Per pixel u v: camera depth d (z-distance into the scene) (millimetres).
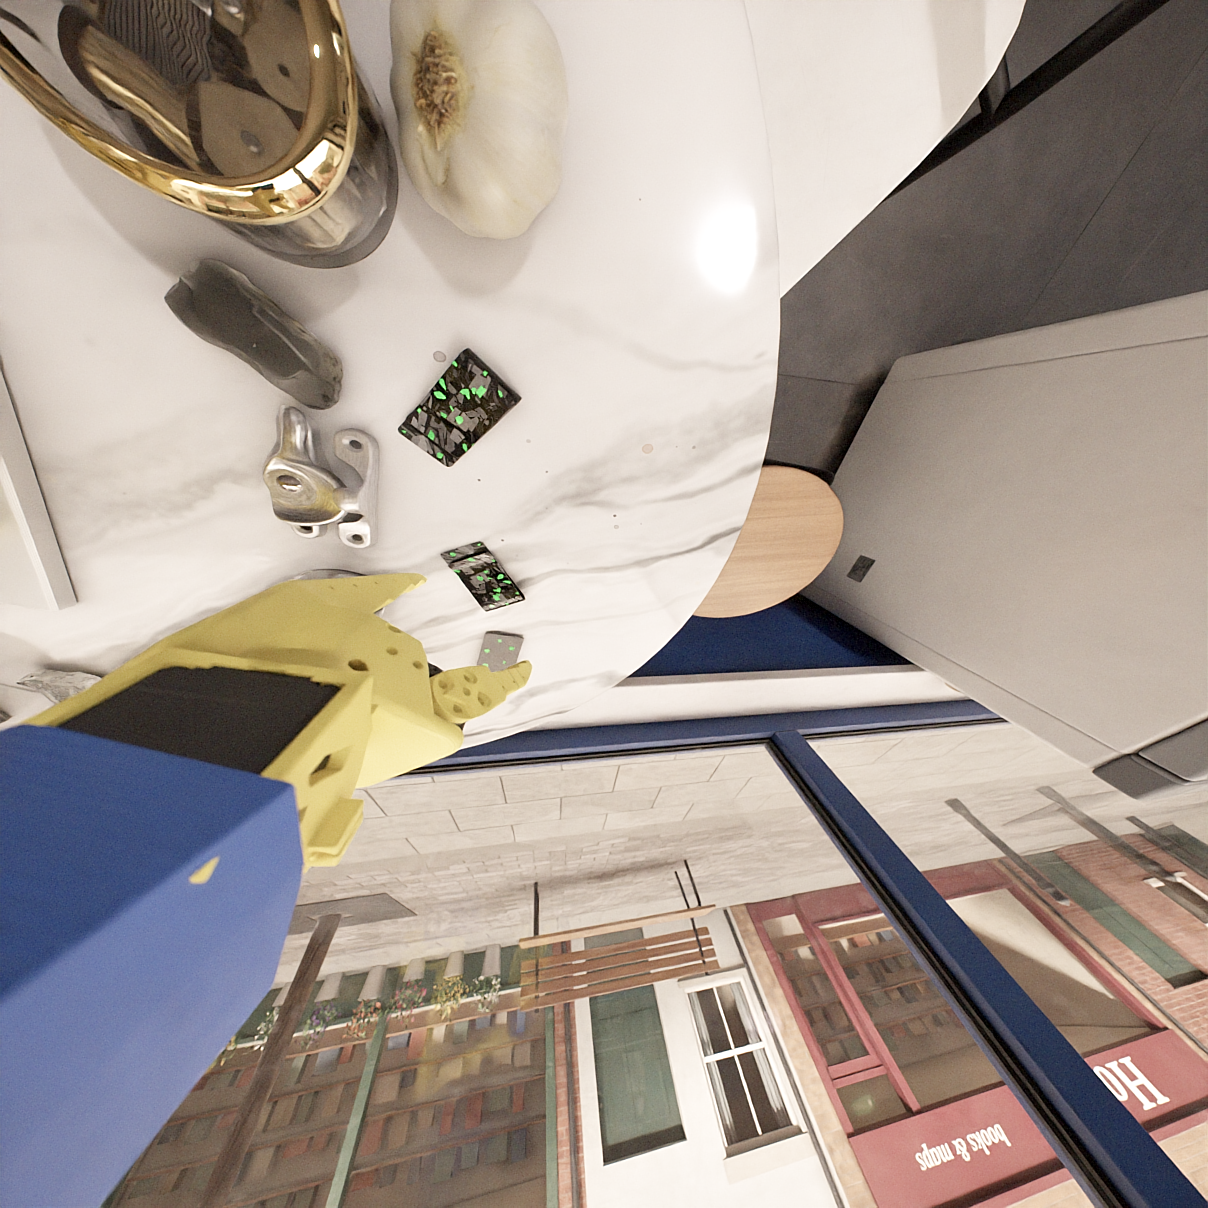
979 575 578
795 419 815
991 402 556
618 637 256
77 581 173
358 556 185
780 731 683
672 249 126
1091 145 589
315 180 83
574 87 101
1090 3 495
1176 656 399
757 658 760
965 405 590
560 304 131
